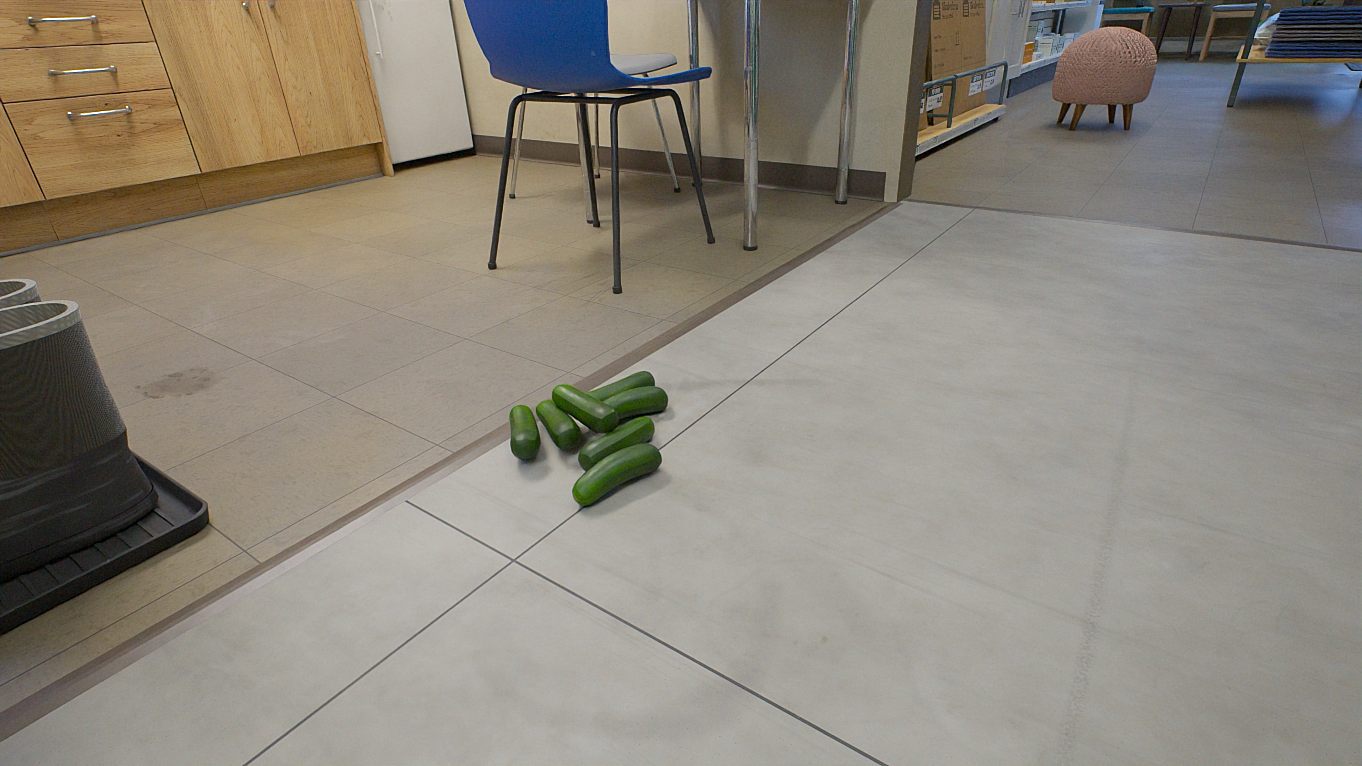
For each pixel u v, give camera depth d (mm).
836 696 706
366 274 1944
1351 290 1599
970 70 3419
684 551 903
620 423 1190
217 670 761
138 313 1735
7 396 833
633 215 2412
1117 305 1569
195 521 958
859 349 1414
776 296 1689
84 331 897
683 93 2760
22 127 2149
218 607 842
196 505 999
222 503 1028
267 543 945
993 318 1528
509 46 1654
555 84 1680
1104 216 2203
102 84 2276
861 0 2248
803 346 1435
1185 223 2106
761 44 2498
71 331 872
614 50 2867
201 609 837
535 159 3366
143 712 717
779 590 837
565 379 1341
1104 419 1149
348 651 778
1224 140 3250
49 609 850
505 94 3320
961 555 879
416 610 828
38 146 2188
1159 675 715
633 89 1887
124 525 965
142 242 2320
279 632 805
